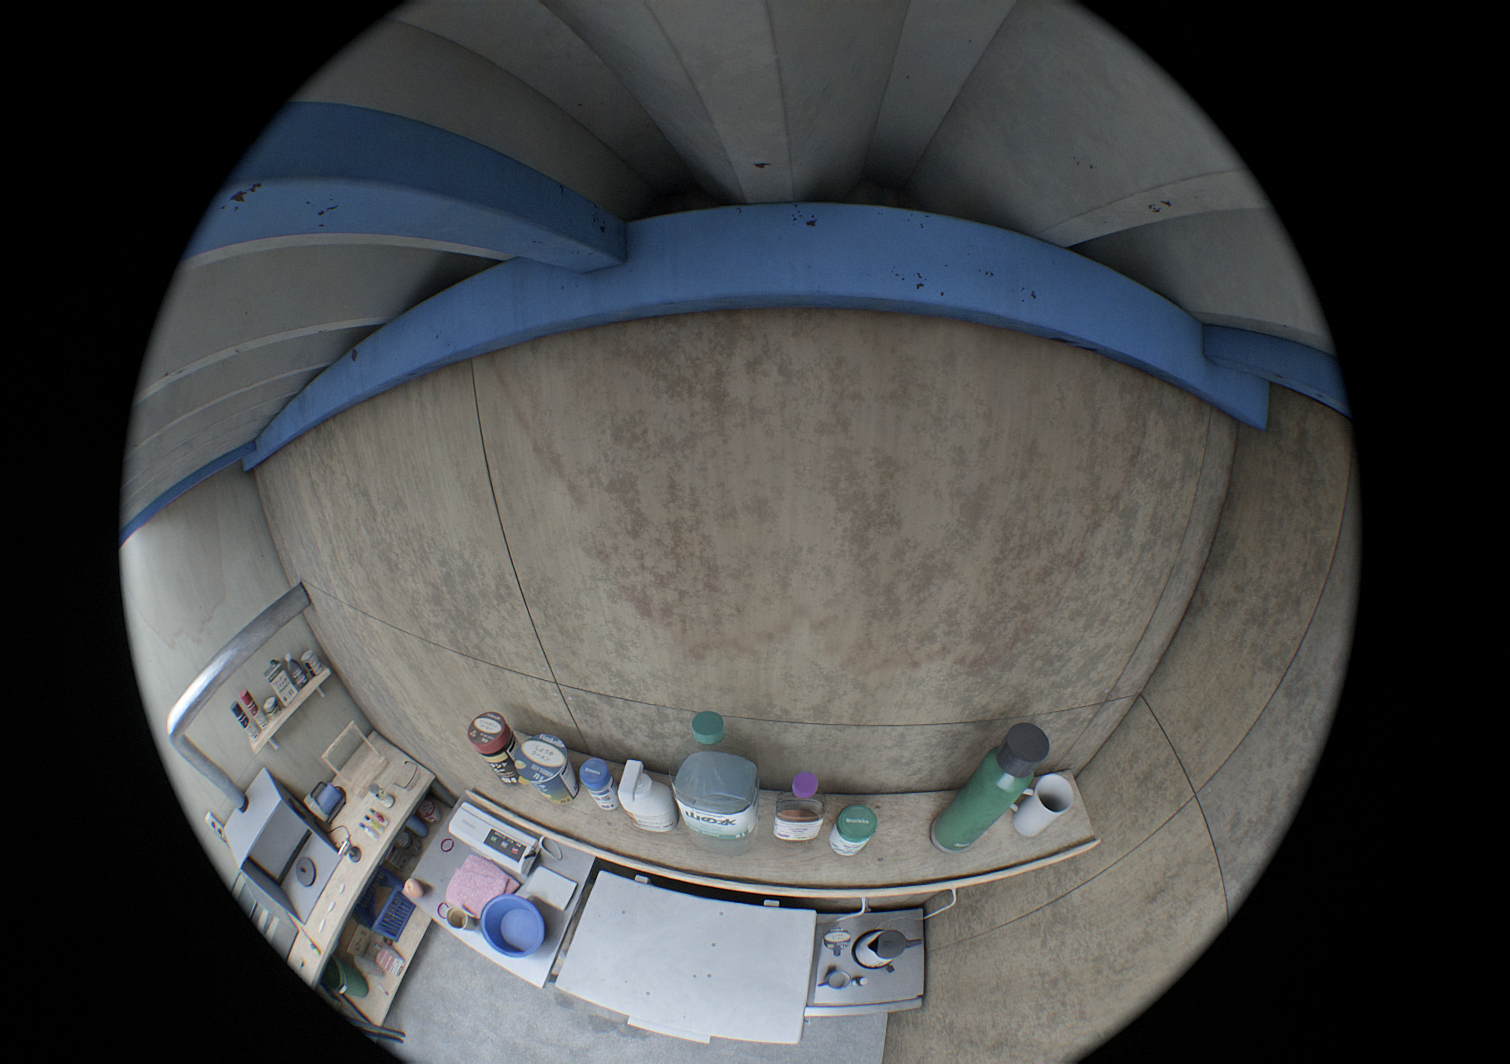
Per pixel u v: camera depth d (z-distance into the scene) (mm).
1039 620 349
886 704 433
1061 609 338
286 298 103
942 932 687
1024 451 283
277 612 619
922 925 811
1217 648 209
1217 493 221
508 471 382
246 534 599
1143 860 186
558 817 479
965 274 189
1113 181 62
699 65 61
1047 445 275
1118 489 270
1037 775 476
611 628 450
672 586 406
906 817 473
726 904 818
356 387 302
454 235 106
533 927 635
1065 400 254
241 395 178
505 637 509
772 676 439
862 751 481
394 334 266
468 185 80
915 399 287
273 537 749
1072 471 278
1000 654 376
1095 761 433
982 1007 263
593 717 550
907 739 458
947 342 261
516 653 520
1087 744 430
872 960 662
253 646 474
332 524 531
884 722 448
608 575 415
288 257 79
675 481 354
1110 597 319
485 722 505
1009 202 154
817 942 832
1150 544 280
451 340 263
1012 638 365
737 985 549
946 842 391
